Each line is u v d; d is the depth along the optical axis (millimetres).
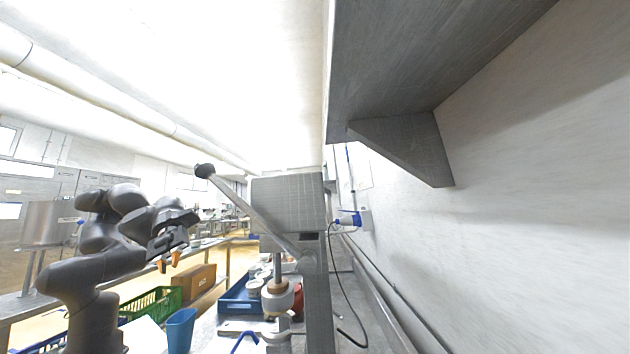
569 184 108
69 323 390
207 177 279
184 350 357
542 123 121
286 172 7366
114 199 534
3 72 1548
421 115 244
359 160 697
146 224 455
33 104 2073
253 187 303
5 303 626
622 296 82
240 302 515
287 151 4980
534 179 130
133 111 1994
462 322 216
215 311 531
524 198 138
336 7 104
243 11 1333
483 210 179
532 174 131
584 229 101
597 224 94
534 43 118
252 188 303
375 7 105
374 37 126
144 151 4101
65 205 864
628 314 78
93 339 402
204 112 2701
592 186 96
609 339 85
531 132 129
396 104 221
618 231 84
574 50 97
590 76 91
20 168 1902
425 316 306
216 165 5904
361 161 667
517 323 146
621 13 73
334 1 102
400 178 368
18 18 1133
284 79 2132
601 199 92
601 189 92
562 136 110
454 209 222
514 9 106
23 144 2378
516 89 136
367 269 734
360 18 111
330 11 119
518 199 143
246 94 2358
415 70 162
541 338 126
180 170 5588
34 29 1232
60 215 841
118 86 1976
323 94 2245
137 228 438
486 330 180
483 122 170
